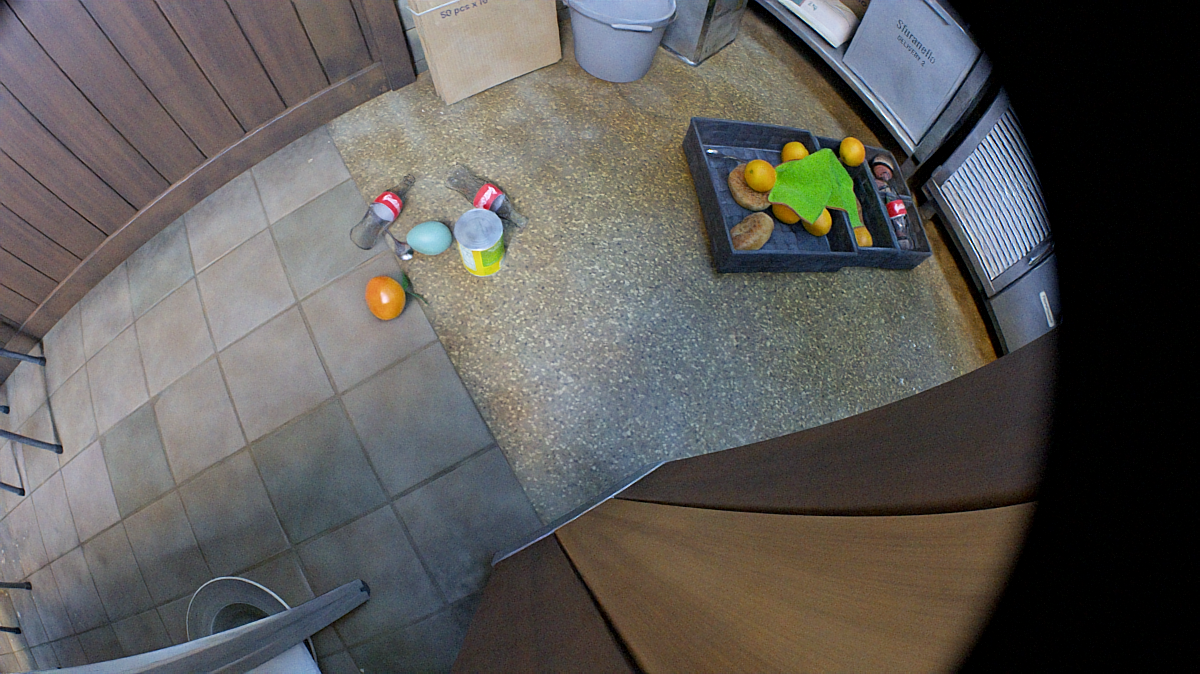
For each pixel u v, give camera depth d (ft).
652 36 2.654
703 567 0.594
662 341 2.605
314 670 1.590
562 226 2.860
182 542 2.526
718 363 2.534
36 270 2.608
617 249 2.785
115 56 1.825
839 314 2.520
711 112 3.031
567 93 3.167
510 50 2.991
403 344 2.751
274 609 2.251
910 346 2.384
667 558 0.743
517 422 2.563
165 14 1.827
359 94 3.216
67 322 3.126
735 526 0.669
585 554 1.184
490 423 2.576
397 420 2.629
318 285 2.912
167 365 2.880
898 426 0.491
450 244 2.896
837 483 0.513
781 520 0.553
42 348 3.103
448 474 2.523
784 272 2.639
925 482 0.311
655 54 3.241
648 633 0.490
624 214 2.846
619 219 2.839
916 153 2.219
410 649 2.258
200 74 2.353
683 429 2.457
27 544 2.586
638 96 3.115
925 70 1.733
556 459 2.488
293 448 2.639
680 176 2.891
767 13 3.391
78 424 2.839
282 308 2.895
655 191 2.874
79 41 1.548
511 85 3.233
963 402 0.351
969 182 1.800
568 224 2.860
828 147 2.664
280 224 3.081
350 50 2.851
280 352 2.813
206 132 2.781
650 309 2.663
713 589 0.498
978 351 2.256
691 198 2.839
